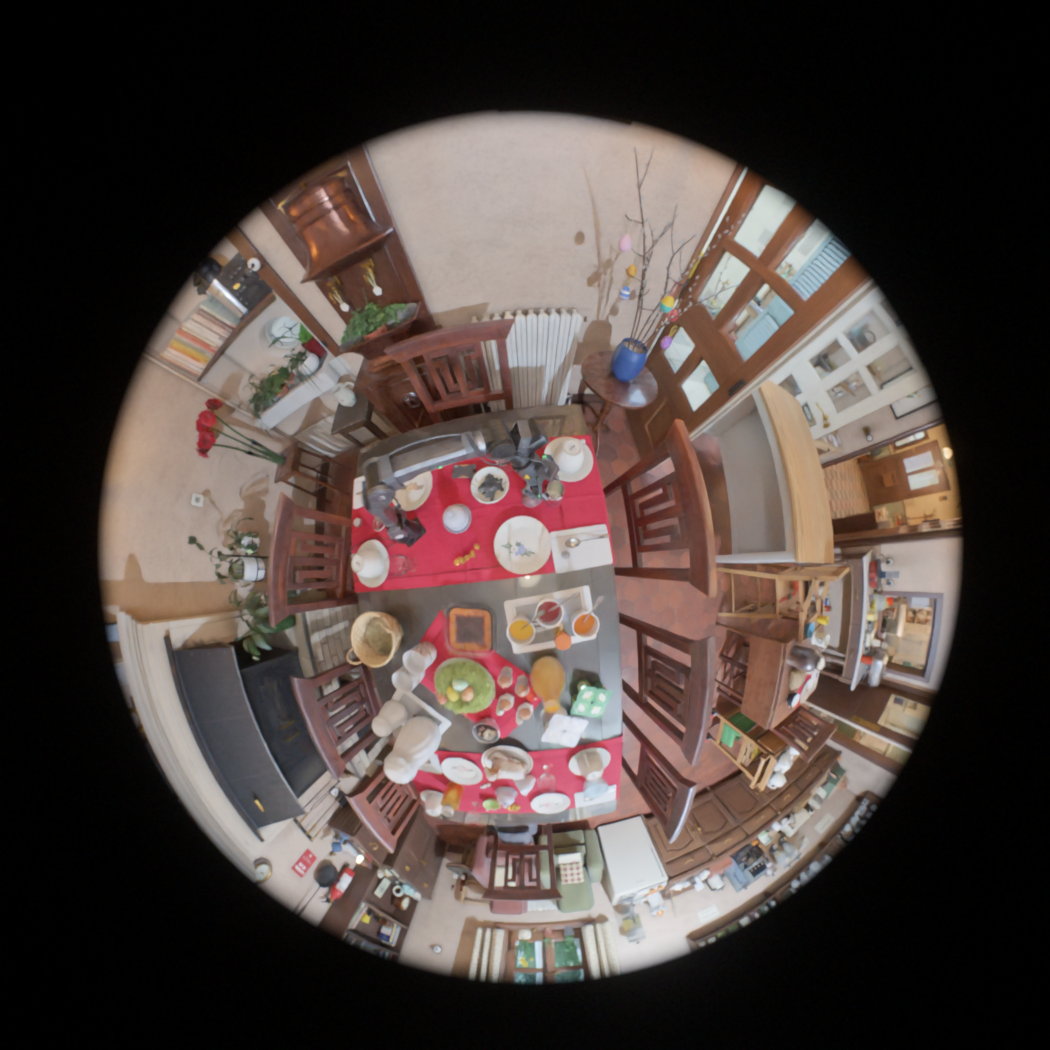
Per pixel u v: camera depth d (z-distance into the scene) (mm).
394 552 731
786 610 868
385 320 541
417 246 321
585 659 703
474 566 725
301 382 689
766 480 942
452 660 676
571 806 622
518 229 330
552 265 503
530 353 950
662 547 607
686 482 478
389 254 304
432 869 733
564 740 618
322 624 1050
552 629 703
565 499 741
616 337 925
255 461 772
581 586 725
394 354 513
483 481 738
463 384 734
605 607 718
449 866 764
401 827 451
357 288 389
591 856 782
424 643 666
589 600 710
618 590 1464
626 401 844
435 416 875
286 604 480
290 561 507
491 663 698
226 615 480
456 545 730
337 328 532
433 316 688
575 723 625
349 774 767
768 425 692
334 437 1309
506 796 584
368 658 632
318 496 1369
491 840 1040
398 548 732
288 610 485
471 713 678
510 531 726
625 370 753
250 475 746
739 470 1186
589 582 726
